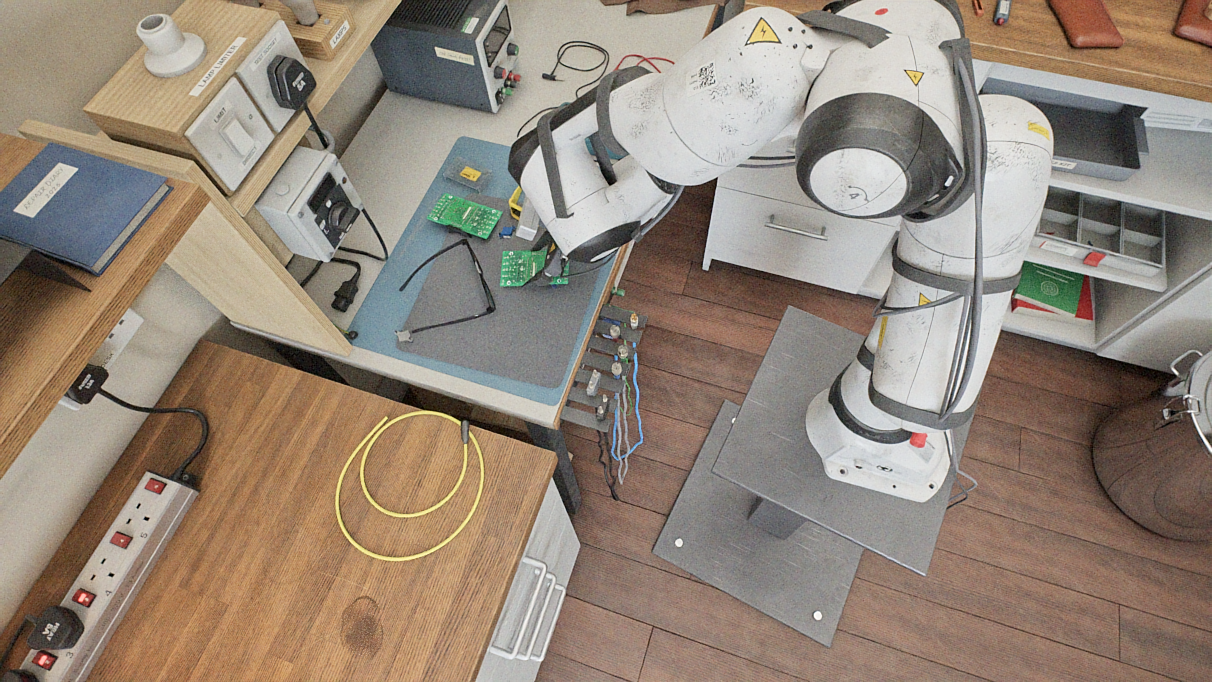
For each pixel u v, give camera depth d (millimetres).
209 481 940
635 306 1899
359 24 849
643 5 1374
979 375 657
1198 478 1330
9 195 583
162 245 576
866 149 444
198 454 960
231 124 678
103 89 664
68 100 762
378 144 1238
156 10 836
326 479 934
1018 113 487
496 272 1082
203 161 671
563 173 769
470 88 1213
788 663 1450
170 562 888
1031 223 530
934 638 1459
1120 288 1616
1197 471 1325
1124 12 1088
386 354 1022
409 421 970
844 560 1534
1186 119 1313
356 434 964
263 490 930
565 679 1455
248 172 734
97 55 780
